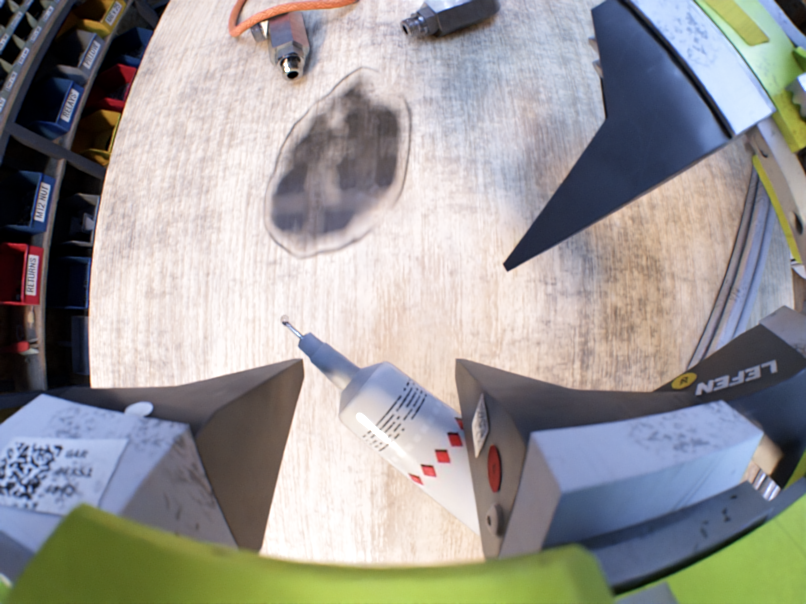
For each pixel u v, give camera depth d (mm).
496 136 192
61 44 732
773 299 170
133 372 201
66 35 740
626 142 57
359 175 196
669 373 176
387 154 195
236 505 52
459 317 188
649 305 179
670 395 51
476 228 190
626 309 181
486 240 189
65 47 762
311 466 189
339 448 188
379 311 191
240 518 52
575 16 193
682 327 177
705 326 175
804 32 562
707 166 180
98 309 207
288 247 197
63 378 1077
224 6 218
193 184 205
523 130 191
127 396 50
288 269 196
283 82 205
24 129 606
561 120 190
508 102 193
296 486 188
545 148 189
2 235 728
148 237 206
